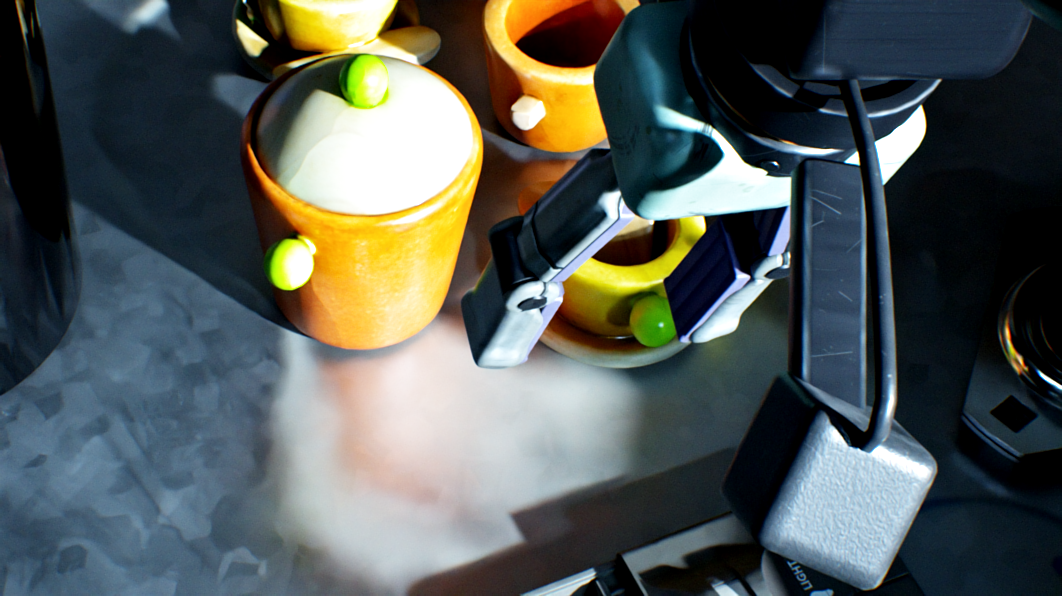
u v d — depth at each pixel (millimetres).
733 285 506
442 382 741
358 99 693
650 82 419
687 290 525
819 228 389
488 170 802
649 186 424
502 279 482
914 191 804
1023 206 801
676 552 683
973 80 840
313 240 697
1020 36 379
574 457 724
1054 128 826
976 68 384
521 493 714
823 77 379
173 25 842
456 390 739
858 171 394
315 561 695
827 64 375
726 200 432
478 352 511
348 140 692
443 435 727
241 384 737
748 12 398
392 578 692
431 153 698
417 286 723
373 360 746
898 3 367
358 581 691
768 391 383
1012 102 834
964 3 371
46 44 833
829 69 376
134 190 789
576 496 714
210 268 768
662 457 725
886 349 361
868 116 396
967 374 752
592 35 813
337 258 702
